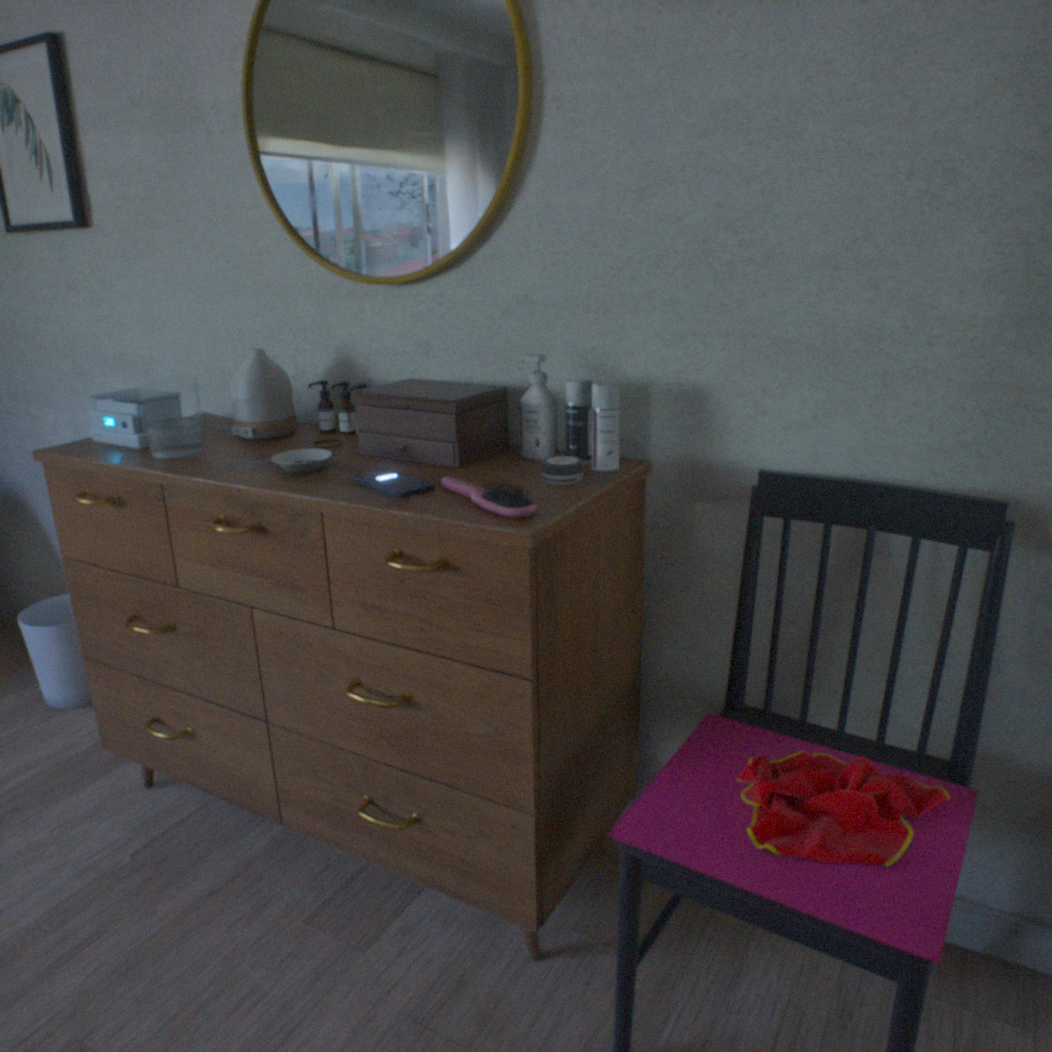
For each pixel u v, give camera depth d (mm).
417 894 1666
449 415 1474
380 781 1475
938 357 1265
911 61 1171
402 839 1491
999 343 1219
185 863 1758
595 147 1432
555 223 1509
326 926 1588
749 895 1051
